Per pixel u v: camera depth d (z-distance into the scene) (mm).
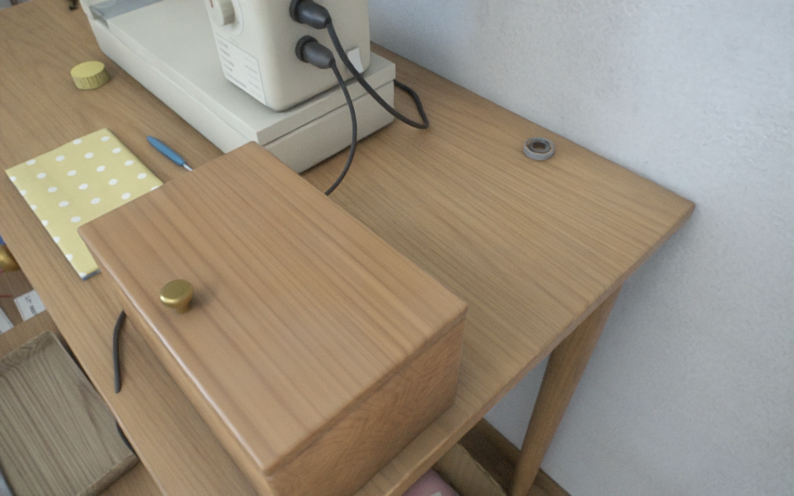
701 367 646
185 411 400
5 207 557
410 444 379
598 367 785
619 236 505
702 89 487
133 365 428
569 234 509
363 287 329
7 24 842
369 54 552
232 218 372
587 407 853
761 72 446
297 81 507
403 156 594
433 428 386
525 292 465
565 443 954
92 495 647
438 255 496
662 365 690
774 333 554
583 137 606
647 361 706
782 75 436
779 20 420
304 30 483
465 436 1174
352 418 292
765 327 558
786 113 448
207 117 578
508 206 537
